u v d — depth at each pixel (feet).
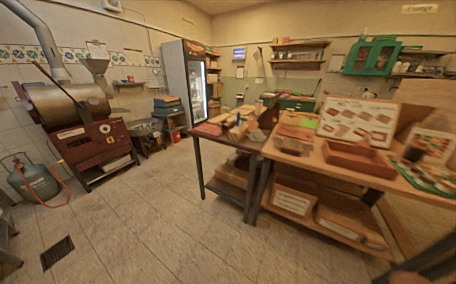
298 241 3.399
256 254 3.128
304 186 3.010
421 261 1.851
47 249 2.893
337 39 7.445
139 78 6.889
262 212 4.170
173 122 8.179
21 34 3.313
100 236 3.312
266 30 9.008
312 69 8.623
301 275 2.758
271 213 4.142
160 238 3.382
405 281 1.026
